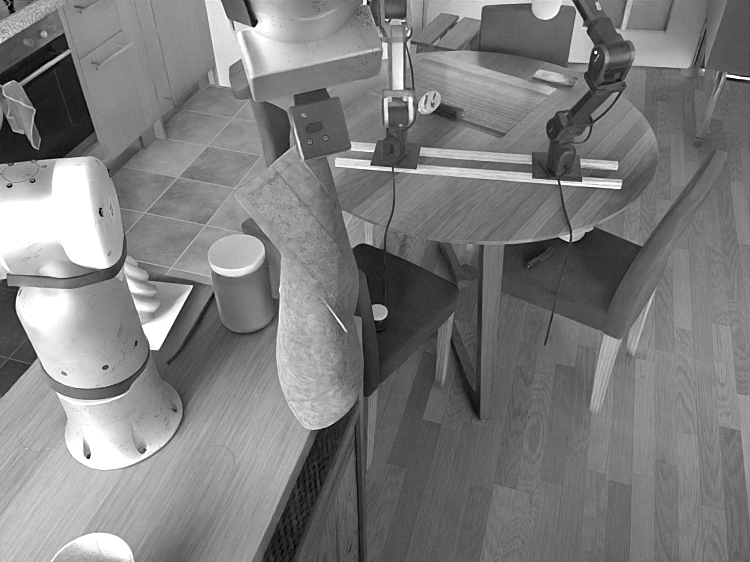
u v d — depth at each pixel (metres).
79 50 2.866
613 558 1.929
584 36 4.138
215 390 1.027
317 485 1.099
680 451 2.187
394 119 1.932
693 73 4.146
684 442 2.212
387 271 2.130
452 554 1.937
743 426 2.257
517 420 2.273
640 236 2.994
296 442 0.958
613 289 2.072
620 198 1.909
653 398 2.342
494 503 2.052
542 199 1.909
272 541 0.920
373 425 1.999
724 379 2.403
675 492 2.080
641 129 2.184
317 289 0.755
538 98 2.337
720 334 2.562
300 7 0.429
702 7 3.937
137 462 0.932
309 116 0.538
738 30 3.082
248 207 0.700
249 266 1.016
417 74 2.479
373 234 2.549
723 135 3.615
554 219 1.840
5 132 2.956
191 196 3.230
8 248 0.690
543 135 2.163
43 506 0.889
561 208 1.877
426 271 2.141
